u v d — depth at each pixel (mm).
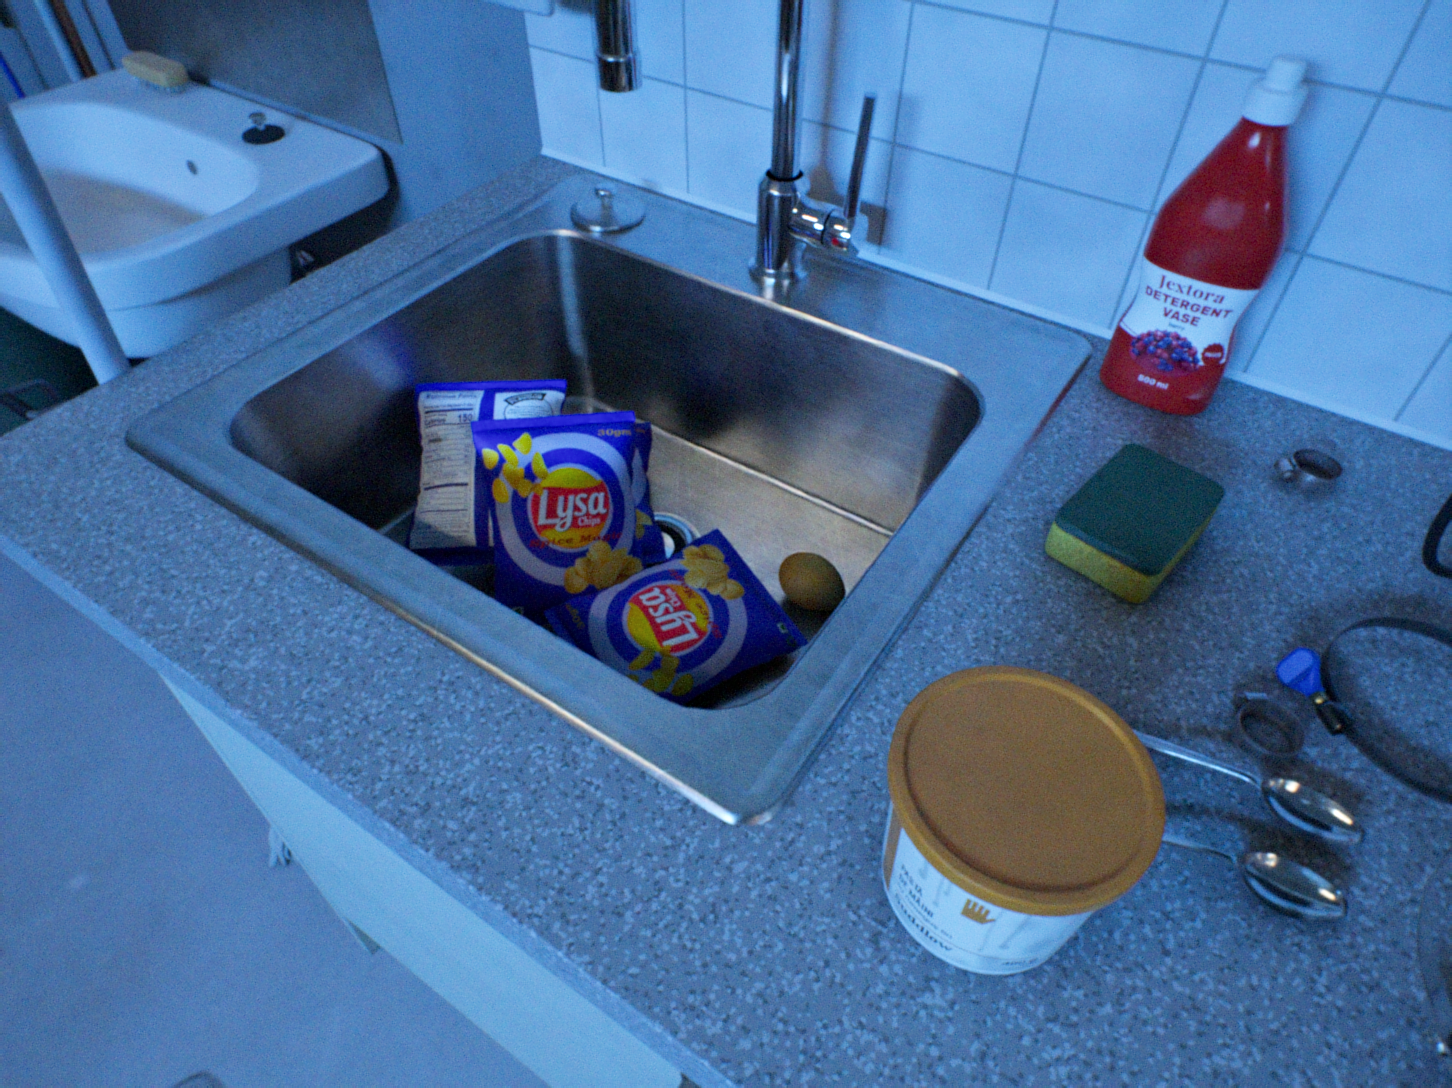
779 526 811
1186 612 526
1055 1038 372
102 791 1429
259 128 1088
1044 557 554
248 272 1023
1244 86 571
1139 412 652
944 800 346
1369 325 612
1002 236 718
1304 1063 366
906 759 358
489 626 511
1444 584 542
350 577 534
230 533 562
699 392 842
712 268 778
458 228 827
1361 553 559
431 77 975
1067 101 633
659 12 767
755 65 748
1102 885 322
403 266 781
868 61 694
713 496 836
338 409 722
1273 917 406
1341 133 558
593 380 914
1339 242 593
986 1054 367
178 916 1297
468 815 436
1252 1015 378
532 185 886
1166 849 427
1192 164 613
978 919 348
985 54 644
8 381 1713
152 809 1409
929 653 504
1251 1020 377
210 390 655
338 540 556
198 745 1486
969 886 325
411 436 795
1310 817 437
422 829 431
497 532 694
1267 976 389
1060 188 671
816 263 785
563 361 905
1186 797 446
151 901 1311
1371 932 402
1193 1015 378
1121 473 559
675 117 822
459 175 1044
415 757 457
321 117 1122
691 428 875
